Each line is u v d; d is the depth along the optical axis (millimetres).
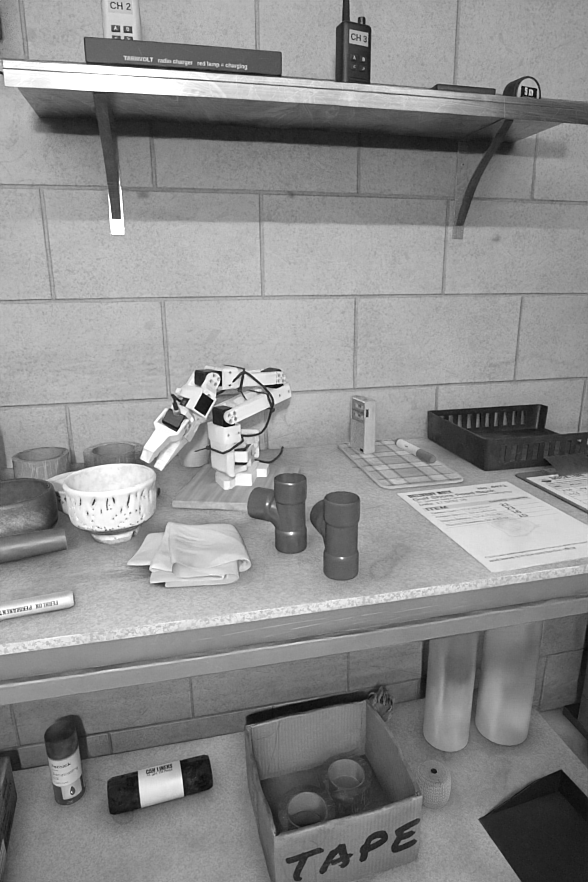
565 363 1356
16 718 1273
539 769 1276
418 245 1194
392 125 1050
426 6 1070
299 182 1104
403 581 672
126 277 1078
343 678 1456
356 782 1241
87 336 1090
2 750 1287
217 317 1138
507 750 1331
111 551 752
